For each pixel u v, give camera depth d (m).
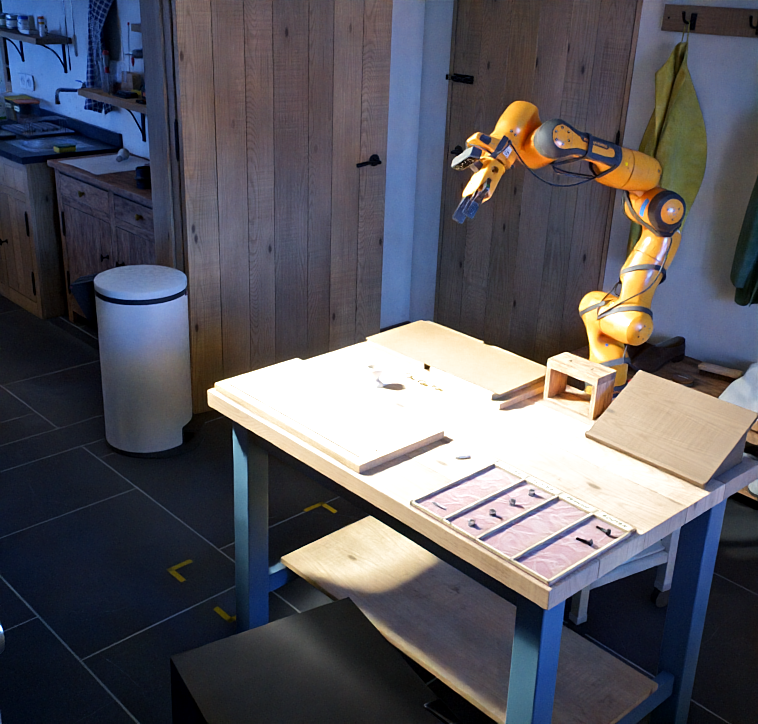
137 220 4.429
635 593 3.214
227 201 4.009
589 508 2.122
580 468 2.306
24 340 4.998
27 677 2.769
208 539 3.406
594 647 2.622
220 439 4.084
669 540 3.048
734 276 3.602
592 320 2.864
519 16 4.160
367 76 4.163
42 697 2.700
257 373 2.690
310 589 3.164
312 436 2.358
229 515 3.550
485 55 4.339
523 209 4.382
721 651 2.973
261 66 3.891
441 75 4.554
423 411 2.557
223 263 4.095
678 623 2.516
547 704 2.083
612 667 2.554
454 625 2.680
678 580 2.483
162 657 2.853
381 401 2.552
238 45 3.812
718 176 3.676
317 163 4.175
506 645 2.613
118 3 4.948
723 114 3.608
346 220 4.352
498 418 2.535
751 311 3.706
